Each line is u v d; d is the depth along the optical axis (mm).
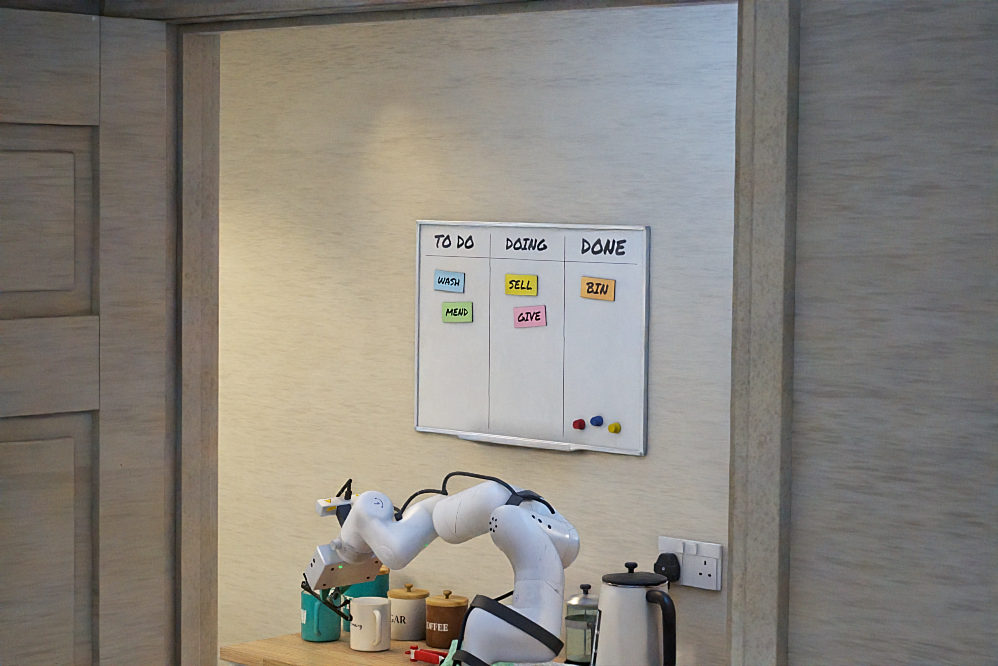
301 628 4618
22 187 2576
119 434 2692
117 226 2674
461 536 4022
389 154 4788
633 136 4332
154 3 2740
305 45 4954
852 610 2102
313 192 4953
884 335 2067
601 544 4424
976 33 1991
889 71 2053
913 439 2050
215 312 2878
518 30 4525
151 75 2702
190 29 2789
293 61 4982
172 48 2803
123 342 2689
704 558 4240
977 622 2011
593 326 4408
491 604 3777
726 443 4207
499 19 4559
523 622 3751
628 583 4065
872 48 2065
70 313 2646
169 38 2799
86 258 2660
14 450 2586
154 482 2736
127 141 2679
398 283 4783
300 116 4973
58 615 2644
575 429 4449
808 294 2123
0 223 2556
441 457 4715
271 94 5036
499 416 4587
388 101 4784
